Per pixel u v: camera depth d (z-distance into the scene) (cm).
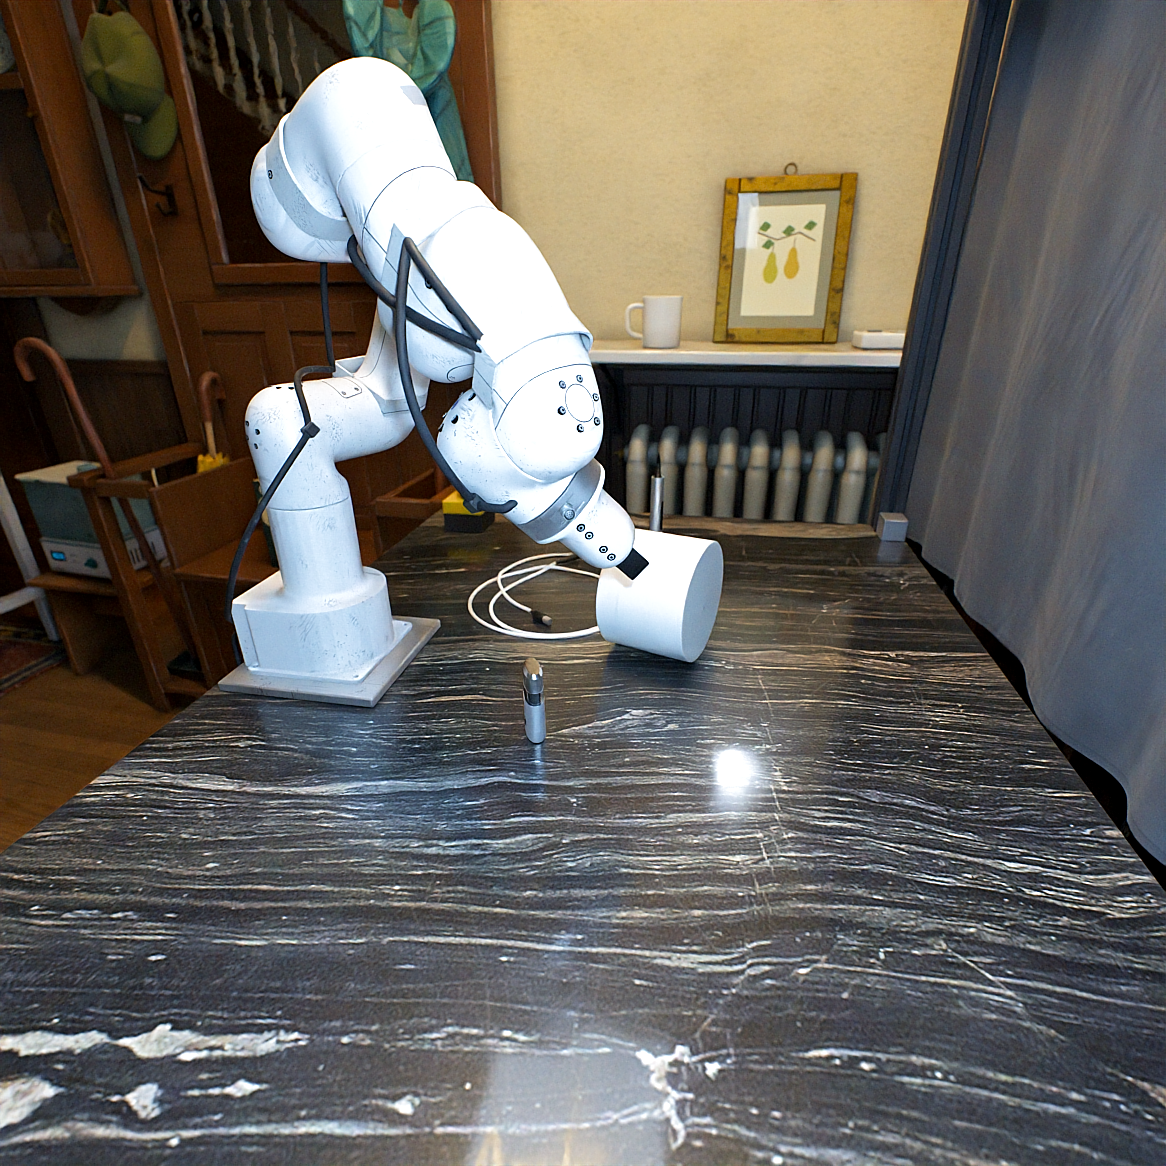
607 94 132.7
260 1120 31.5
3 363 203.2
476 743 57.8
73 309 175.5
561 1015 36.0
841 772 53.9
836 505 139.0
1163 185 51.3
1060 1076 33.0
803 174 130.7
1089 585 54.5
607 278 147.2
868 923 41.1
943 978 37.7
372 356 64.6
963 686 65.4
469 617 80.3
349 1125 31.3
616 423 158.1
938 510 92.4
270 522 62.5
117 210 167.3
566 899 42.9
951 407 93.1
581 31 129.4
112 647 215.8
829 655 71.2
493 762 55.5
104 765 161.6
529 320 37.7
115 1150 30.5
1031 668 64.8
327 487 61.2
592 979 37.9
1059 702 57.5
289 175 43.2
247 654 67.5
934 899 42.6
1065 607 58.2
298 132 42.3
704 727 59.6
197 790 52.6
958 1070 33.3
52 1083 33.1
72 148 154.9
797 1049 34.3
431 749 57.1
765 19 122.1
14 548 202.6
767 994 37.0
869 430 146.8
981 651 71.7
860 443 128.8
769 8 121.3
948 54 118.3
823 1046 34.4
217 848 47.1
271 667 66.2
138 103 141.5
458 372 44.4
